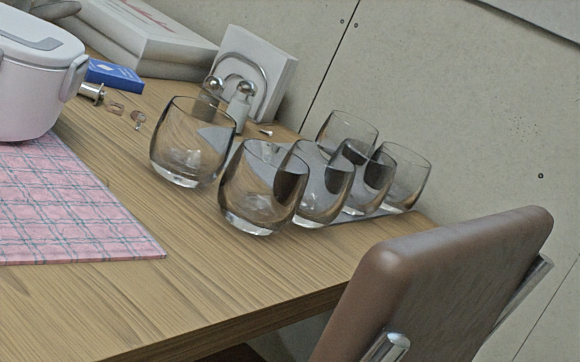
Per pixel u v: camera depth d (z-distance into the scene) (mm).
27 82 686
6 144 724
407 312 488
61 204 658
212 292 637
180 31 1312
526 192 1060
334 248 855
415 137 1159
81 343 496
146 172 824
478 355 1111
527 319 1065
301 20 1278
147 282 606
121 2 1327
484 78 1090
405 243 477
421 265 470
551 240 1042
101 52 1207
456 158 1120
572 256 1025
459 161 1118
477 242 566
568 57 1019
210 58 1297
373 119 1202
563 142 1027
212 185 874
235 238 762
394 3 1172
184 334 562
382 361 457
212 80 1016
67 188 692
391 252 459
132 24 1192
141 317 556
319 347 488
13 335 474
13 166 686
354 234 929
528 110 1054
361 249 890
